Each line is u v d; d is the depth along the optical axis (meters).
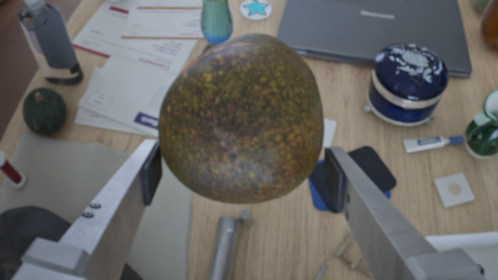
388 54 0.583
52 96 0.474
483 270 0.409
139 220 0.124
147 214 0.424
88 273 0.067
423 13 0.775
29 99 0.456
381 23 0.738
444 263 0.083
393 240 0.100
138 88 0.569
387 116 0.572
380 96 0.564
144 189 0.136
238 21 0.722
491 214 0.482
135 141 0.503
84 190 0.418
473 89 0.663
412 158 0.548
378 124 0.589
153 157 0.150
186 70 0.170
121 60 0.603
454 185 0.512
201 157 0.144
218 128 0.147
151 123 0.527
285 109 0.157
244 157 0.144
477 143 0.530
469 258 0.084
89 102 0.530
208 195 0.151
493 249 0.434
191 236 0.415
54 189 0.412
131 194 0.119
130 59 0.614
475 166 0.544
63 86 0.545
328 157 0.173
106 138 0.496
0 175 0.397
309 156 0.162
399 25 0.740
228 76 0.158
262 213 0.457
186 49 0.651
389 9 0.772
